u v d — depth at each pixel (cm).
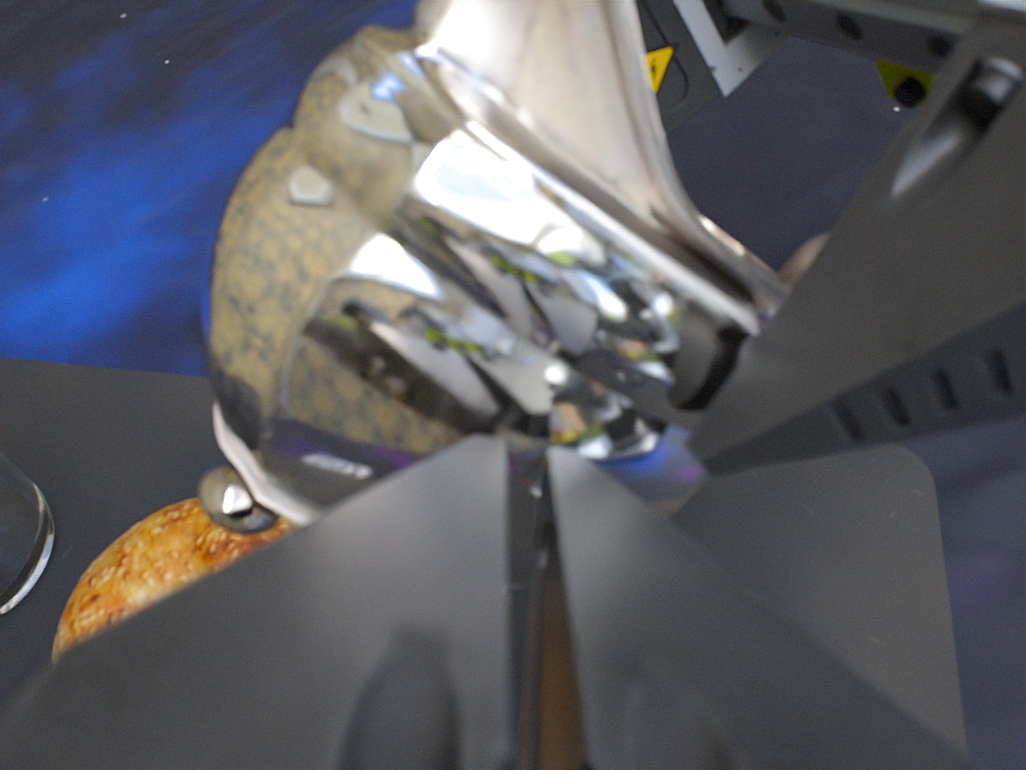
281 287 9.8
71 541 24.8
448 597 6.5
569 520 8.1
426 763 5.2
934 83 9.0
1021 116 8.1
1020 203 7.9
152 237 32.1
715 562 7.8
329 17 39.2
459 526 7.6
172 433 26.6
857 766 5.4
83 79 38.3
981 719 20.4
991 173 8.2
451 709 5.4
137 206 33.2
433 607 6.3
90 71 38.6
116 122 36.2
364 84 9.4
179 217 32.6
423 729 5.4
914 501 23.3
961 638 21.5
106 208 33.3
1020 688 20.7
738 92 33.9
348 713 5.1
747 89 34.0
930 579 22.1
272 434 10.6
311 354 9.8
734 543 23.1
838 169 31.1
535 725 7.7
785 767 5.3
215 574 6.2
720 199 30.7
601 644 6.2
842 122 32.5
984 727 20.3
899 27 11.7
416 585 6.5
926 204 8.8
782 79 34.1
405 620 6.1
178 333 29.4
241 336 10.3
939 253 8.5
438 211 9.1
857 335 9.1
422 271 9.5
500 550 7.3
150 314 30.0
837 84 33.7
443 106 9.3
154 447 26.4
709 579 7.5
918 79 14.4
